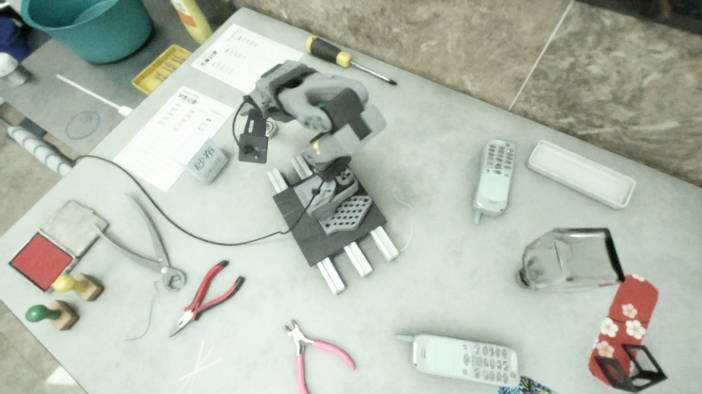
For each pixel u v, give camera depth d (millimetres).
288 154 581
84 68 844
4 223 1524
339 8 611
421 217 510
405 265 482
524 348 424
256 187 560
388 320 453
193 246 526
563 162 522
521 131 557
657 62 396
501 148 520
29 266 528
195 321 477
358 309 463
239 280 484
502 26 466
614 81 442
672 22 350
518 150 542
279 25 724
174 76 689
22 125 1753
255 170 574
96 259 532
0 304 1361
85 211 570
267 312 473
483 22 477
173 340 469
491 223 496
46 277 517
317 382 430
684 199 484
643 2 350
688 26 345
